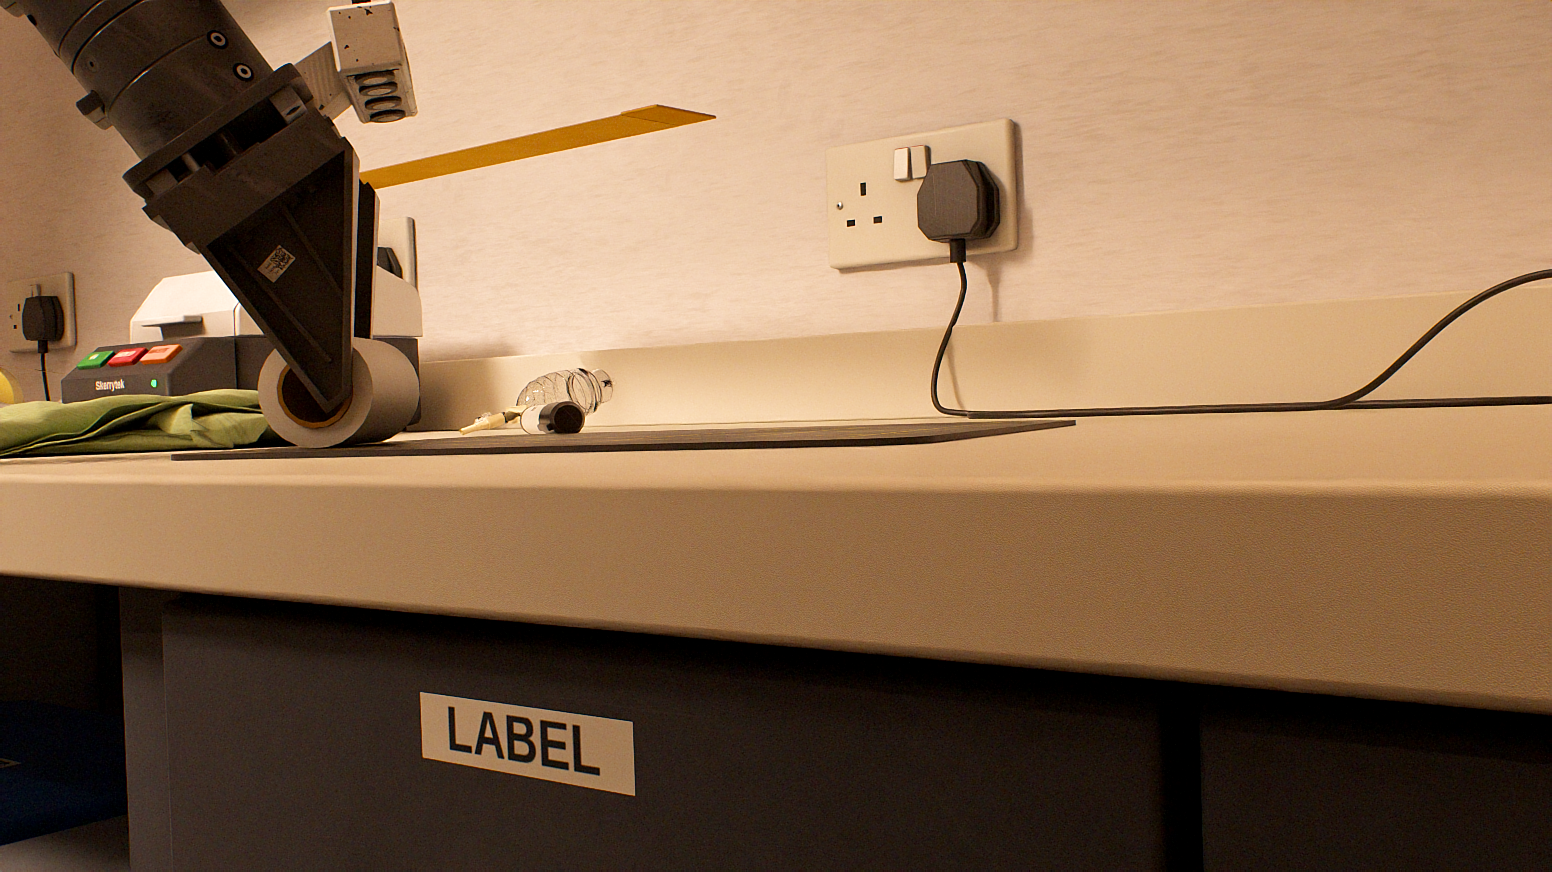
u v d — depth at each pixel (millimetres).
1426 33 784
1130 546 224
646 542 284
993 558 238
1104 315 870
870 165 989
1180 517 219
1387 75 797
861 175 994
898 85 986
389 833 361
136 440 712
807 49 1030
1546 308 726
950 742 263
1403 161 794
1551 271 644
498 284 1230
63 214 1662
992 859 258
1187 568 219
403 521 329
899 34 984
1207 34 857
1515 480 193
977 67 949
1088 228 906
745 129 1066
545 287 1196
